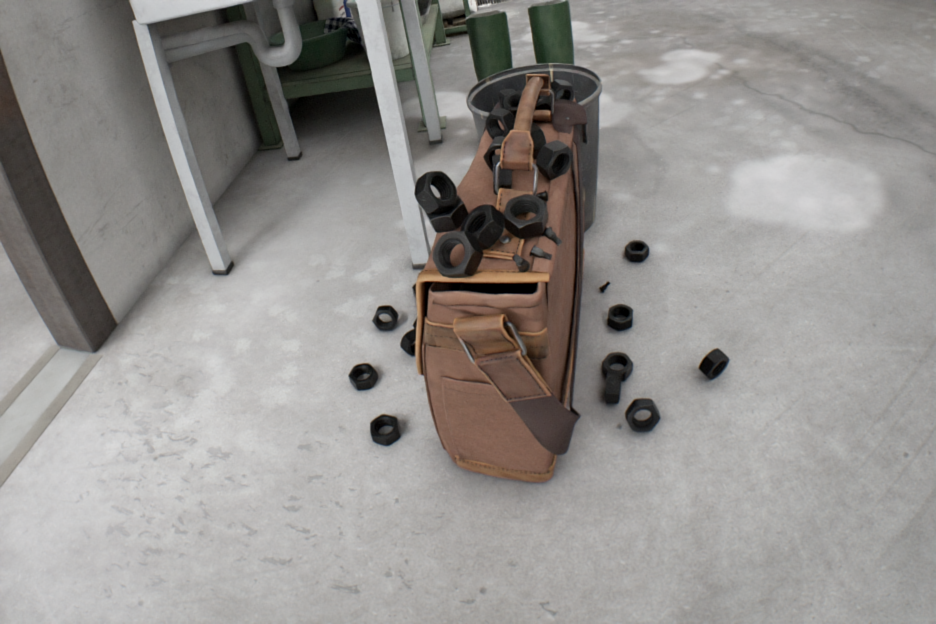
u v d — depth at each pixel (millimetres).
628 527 325
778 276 558
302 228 1045
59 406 602
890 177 622
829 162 737
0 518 391
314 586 335
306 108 1818
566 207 506
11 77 705
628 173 945
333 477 468
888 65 956
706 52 1418
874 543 182
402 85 1836
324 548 378
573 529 344
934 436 233
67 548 366
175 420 577
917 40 1005
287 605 314
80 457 508
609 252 743
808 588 182
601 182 945
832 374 379
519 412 363
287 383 630
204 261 979
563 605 269
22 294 917
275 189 1249
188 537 397
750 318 514
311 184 1239
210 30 1075
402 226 978
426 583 324
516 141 446
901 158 648
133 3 817
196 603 315
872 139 737
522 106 485
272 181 1297
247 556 373
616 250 742
